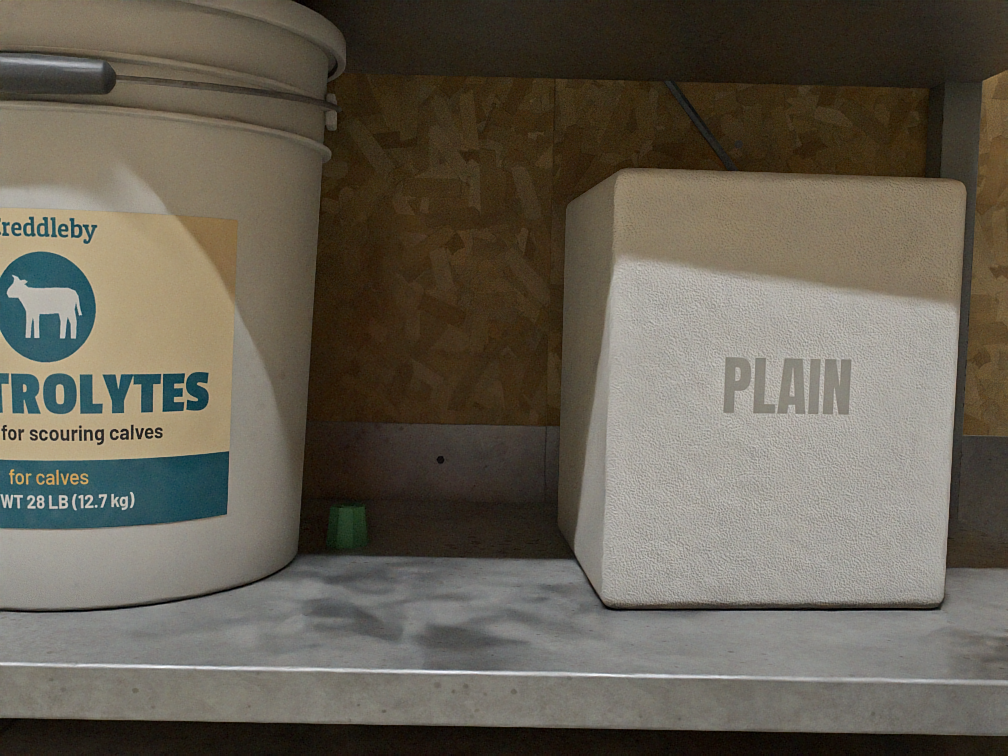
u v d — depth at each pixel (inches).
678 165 37.75
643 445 24.34
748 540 24.72
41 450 23.04
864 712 20.69
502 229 37.85
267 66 24.71
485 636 22.66
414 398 38.27
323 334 38.06
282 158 25.54
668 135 37.66
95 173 22.54
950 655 22.13
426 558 29.31
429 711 20.59
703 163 37.75
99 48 22.25
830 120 37.69
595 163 37.71
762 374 24.43
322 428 38.23
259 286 25.28
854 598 25.05
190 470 24.37
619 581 24.54
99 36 22.22
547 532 32.94
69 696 20.48
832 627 23.87
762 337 24.38
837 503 24.84
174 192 23.33
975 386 38.47
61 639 21.83
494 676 20.55
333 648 21.66
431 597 25.51
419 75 37.40
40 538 23.31
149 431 23.68
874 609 25.37
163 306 23.50
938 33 29.37
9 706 20.48
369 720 20.59
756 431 24.54
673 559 24.61
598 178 37.75
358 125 37.51
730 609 25.09
